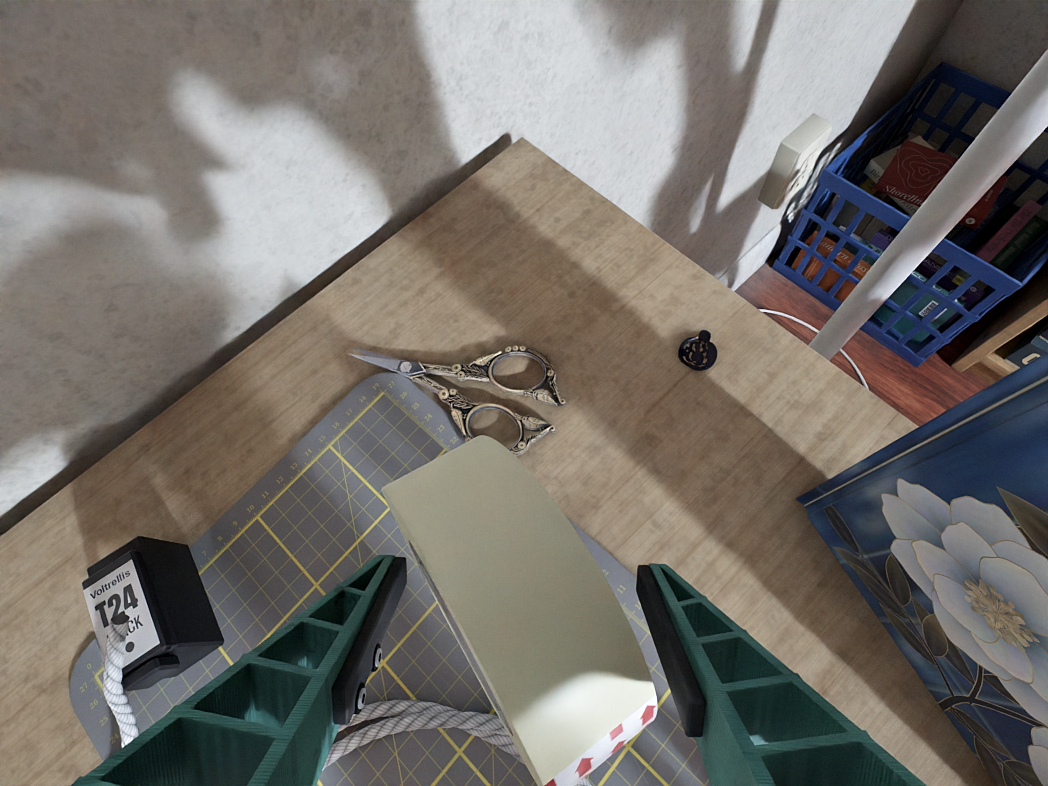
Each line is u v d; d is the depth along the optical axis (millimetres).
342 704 65
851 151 923
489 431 286
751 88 586
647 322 301
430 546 72
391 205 349
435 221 345
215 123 245
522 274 322
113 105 215
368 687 244
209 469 296
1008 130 391
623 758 223
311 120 275
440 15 284
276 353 321
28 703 260
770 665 68
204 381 319
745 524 254
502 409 285
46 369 268
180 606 243
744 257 1034
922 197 950
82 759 248
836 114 847
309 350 319
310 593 262
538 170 352
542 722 67
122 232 249
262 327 344
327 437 293
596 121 437
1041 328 894
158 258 269
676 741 223
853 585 239
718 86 534
